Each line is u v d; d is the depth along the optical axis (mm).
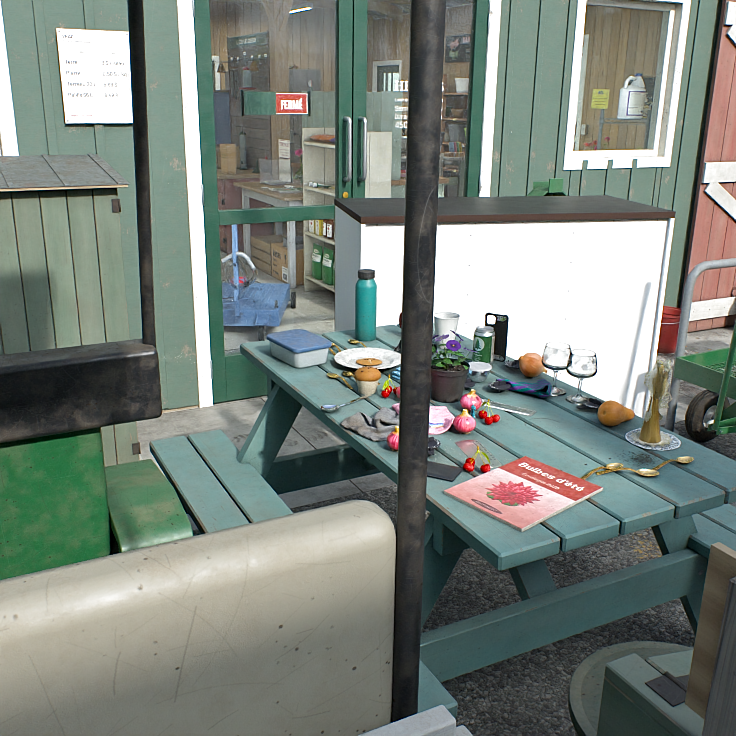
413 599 890
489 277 3595
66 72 3455
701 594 2280
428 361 809
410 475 842
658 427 1991
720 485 1790
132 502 2124
